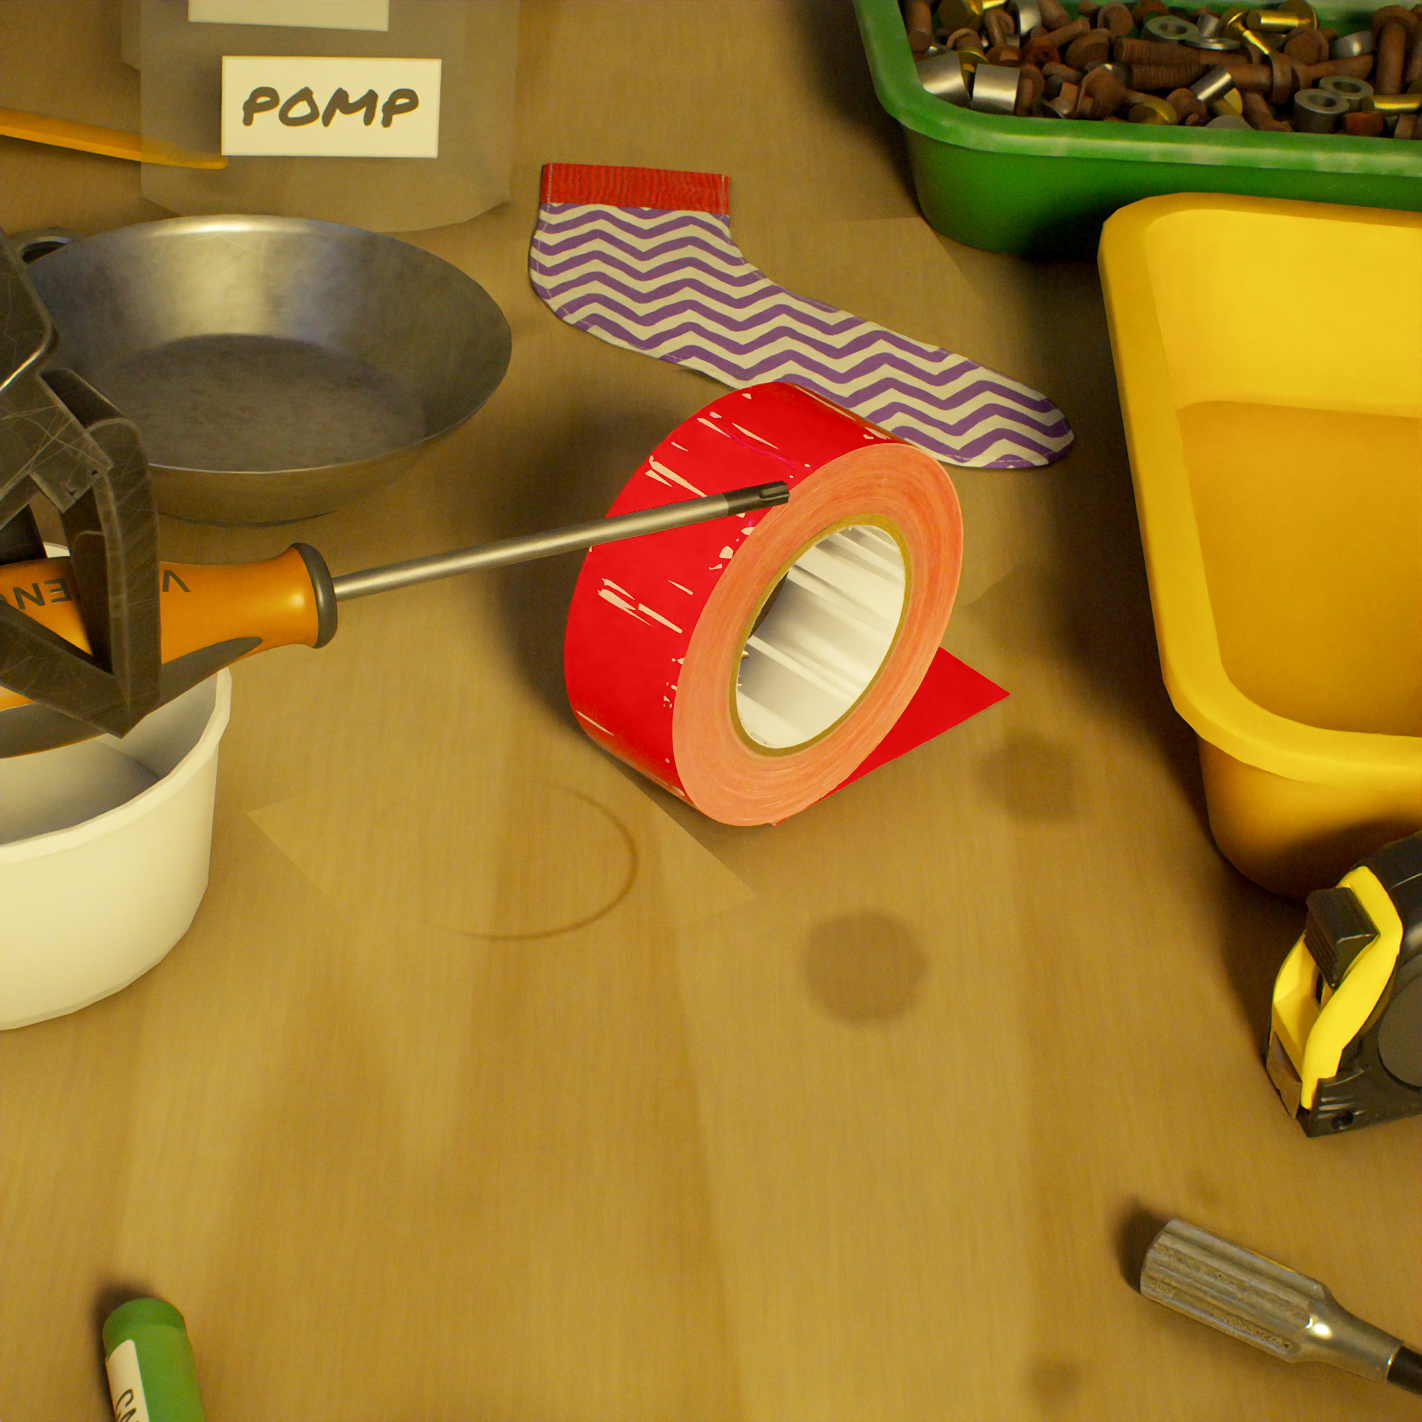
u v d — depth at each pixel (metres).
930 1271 0.739
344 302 1.027
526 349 1.059
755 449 0.817
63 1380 0.692
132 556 0.567
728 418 0.827
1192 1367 0.720
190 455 0.971
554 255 1.105
